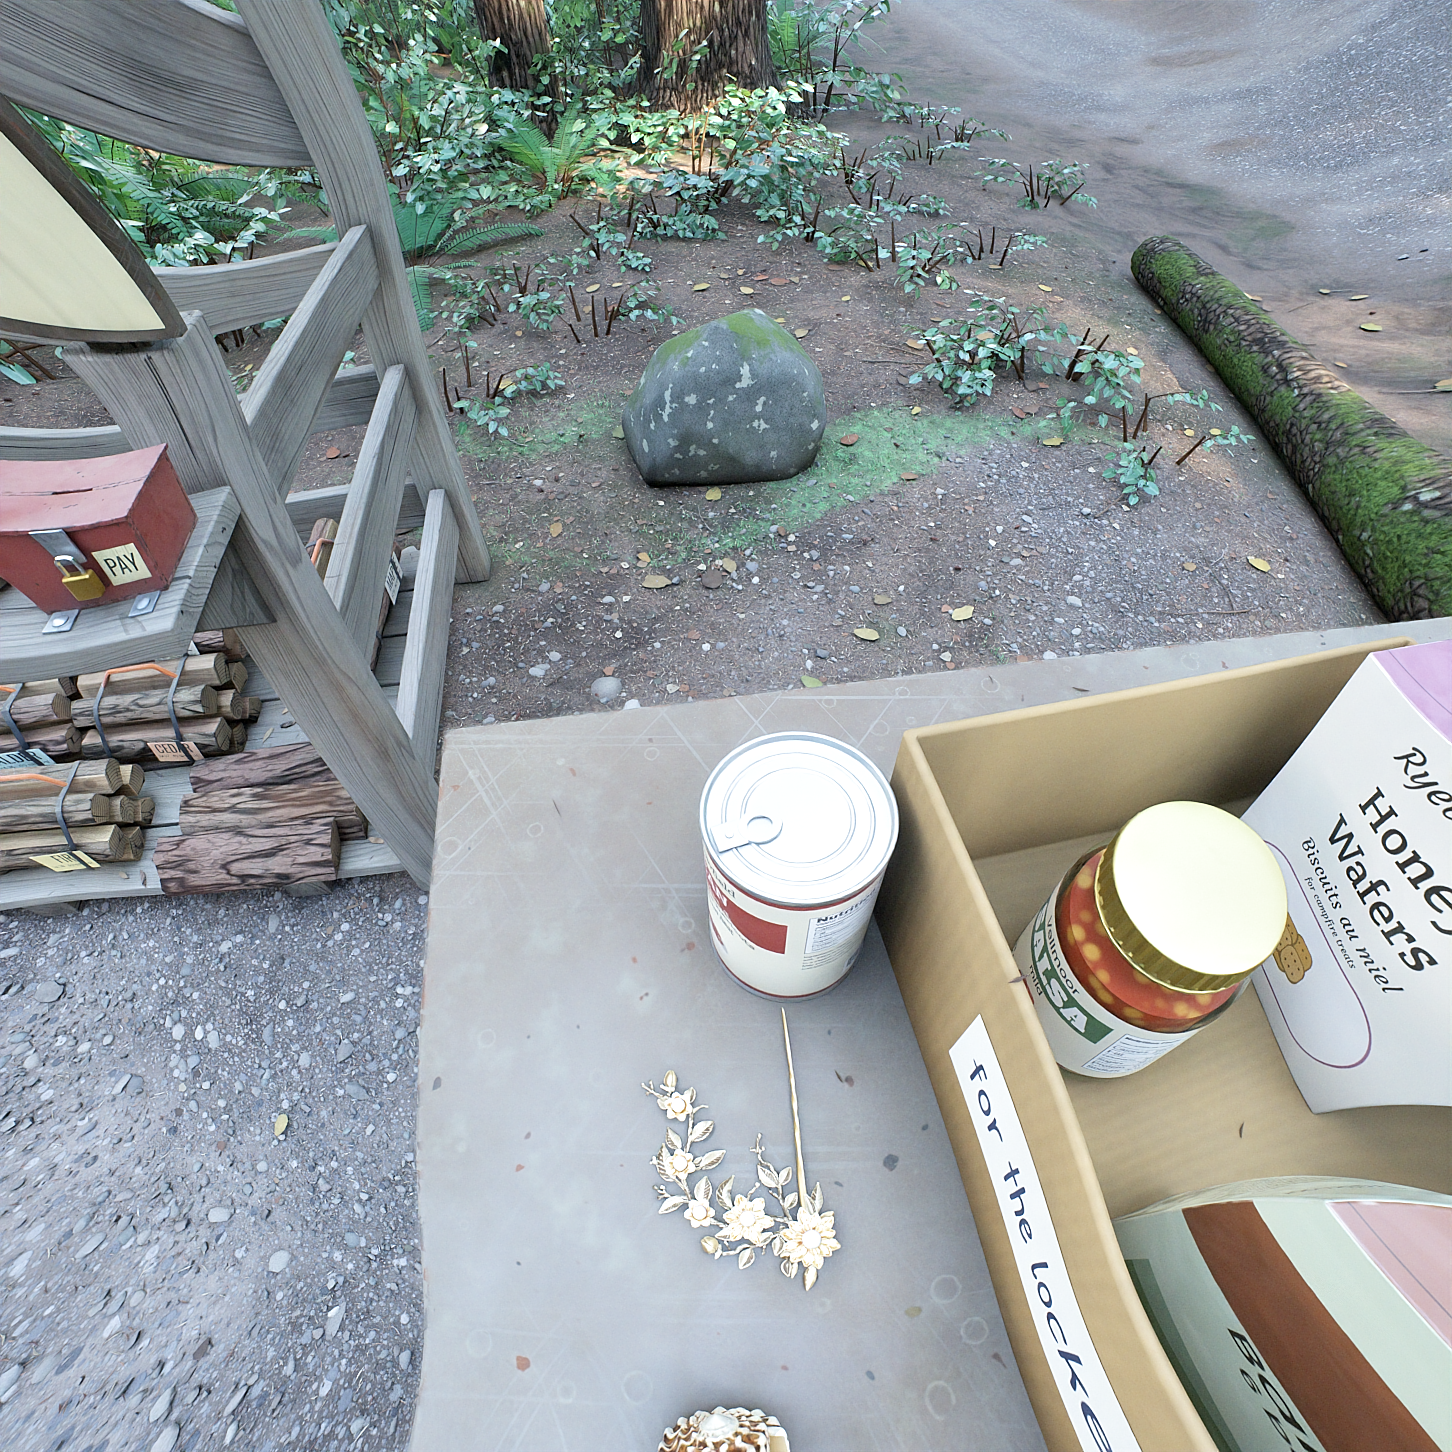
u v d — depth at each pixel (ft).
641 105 13.327
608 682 5.611
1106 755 1.122
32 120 8.472
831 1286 0.969
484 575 6.284
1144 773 1.198
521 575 6.383
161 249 7.740
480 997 1.217
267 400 2.828
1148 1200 0.990
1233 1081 1.082
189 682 4.677
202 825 4.431
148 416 2.102
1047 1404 0.815
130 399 2.049
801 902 0.908
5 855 4.098
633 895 1.315
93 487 1.928
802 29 19.557
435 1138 1.090
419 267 10.363
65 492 1.925
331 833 4.362
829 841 0.969
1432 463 5.942
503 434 7.338
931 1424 0.859
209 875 4.293
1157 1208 0.872
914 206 11.033
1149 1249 0.840
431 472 5.478
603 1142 1.090
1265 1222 0.645
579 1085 1.138
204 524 2.247
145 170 12.863
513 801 1.430
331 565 3.649
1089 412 7.732
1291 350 7.340
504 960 1.252
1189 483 7.049
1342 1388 0.638
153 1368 3.308
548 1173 1.065
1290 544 6.571
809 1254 0.982
